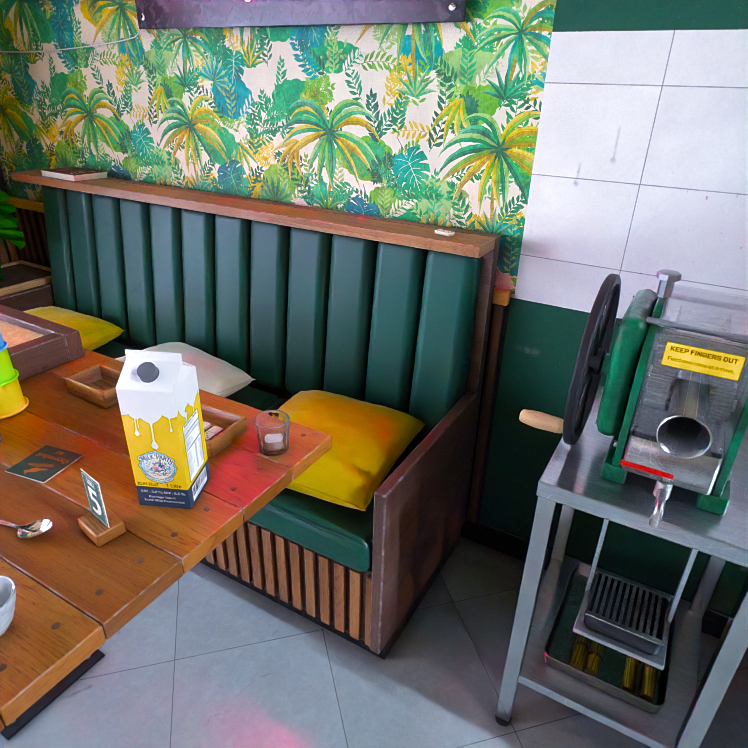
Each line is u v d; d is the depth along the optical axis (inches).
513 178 56.12
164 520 36.11
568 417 38.40
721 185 47.91
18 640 28.18
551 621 56.38
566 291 57.81
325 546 53.66
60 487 38.72
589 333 36.67
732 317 51.29
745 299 50.24
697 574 62.62
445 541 68.55
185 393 34.95
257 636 62.77
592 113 50.58
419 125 58.75
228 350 77.51
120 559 33.09
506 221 58.10
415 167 60.72
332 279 66.22
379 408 63.25
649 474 39.55
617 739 53.86
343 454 54.96
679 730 45.93
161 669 58.94
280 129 67.21
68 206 85.81
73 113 83.73
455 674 59.37
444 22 52.81
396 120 59.76
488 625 64.90
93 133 83.25
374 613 54.91
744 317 50.82
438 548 66.58
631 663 51.08
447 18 52.48
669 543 62.86
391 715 55.31
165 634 62.66
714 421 45.00
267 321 72.67
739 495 40.64
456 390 62.72
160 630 63.10
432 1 52.55
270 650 61.27
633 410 38.77
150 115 76.44
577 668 51.01
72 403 48.70
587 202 53.61
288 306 70.60
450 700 56.83
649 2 45.61
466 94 55.27
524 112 53.32
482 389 66.99
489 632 64.07
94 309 89.72
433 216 61.85
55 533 34.82
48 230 89.75
